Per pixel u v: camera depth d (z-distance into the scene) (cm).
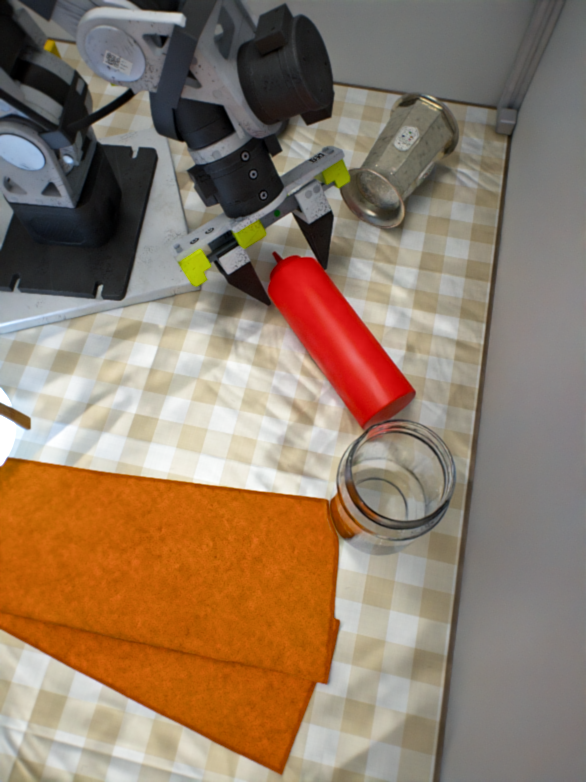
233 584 45.7
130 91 44.5
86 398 52.7
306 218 48.5
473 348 54.1
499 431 44.5
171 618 44.7
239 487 49.5
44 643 44.9
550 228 42.1
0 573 45.8
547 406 35.1
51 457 50.7
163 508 48.7
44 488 49.3
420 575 46.7
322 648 44.0
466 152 62.8
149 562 46.3
